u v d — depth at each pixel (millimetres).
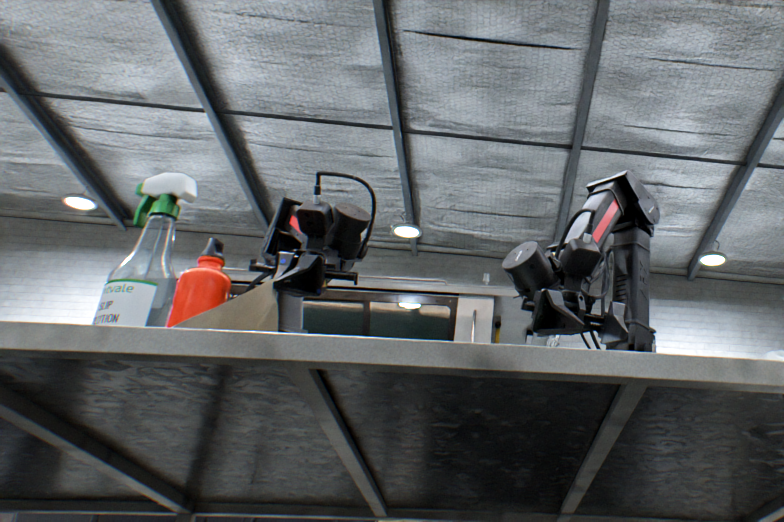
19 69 8331
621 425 1195
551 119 8515
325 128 8858
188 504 1857
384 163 9453
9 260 10674
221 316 1190
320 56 7801
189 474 1630
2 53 8132
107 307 1109
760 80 7772
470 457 1470
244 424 1300
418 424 1284
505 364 983
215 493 1797
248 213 10698
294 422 1286
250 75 8141
